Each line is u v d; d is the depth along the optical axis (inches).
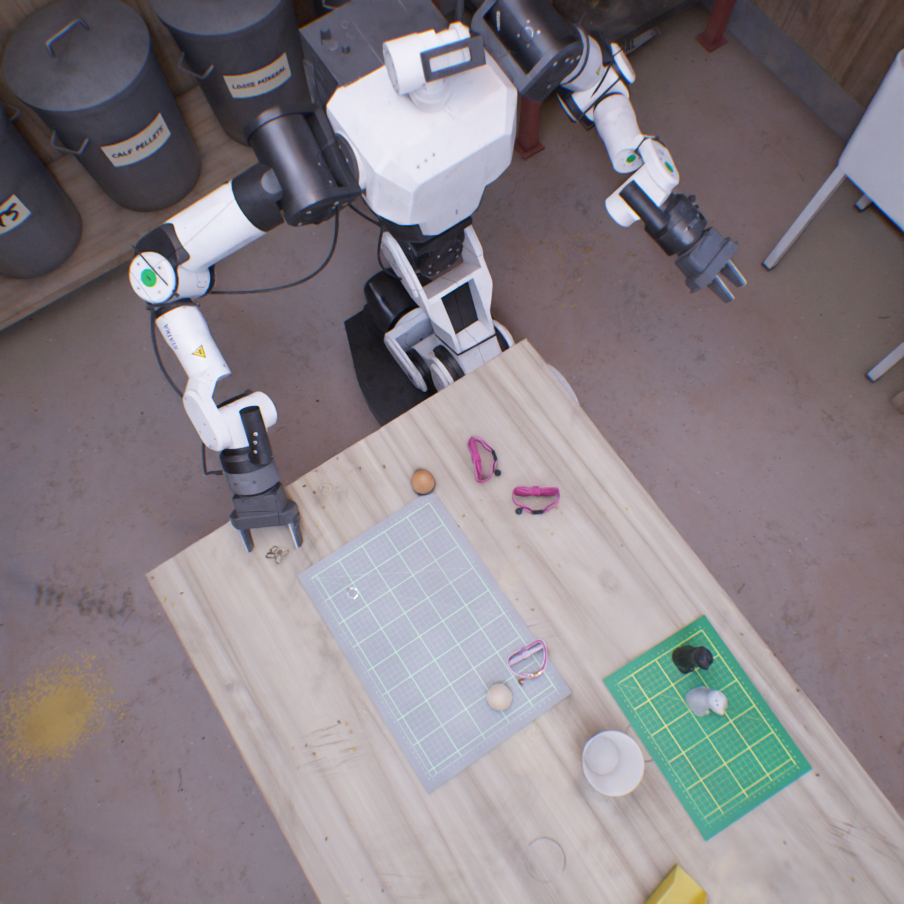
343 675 50.48
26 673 83.71
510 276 96.68
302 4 95.32
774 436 88.82
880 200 73.47
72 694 82.77
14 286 88.06
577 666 50.09
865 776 47.41
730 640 50.23
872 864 45.91
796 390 90.47
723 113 103.15
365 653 50.72
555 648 50.50
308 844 47.43
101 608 85.61
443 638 50.82
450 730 49.03
